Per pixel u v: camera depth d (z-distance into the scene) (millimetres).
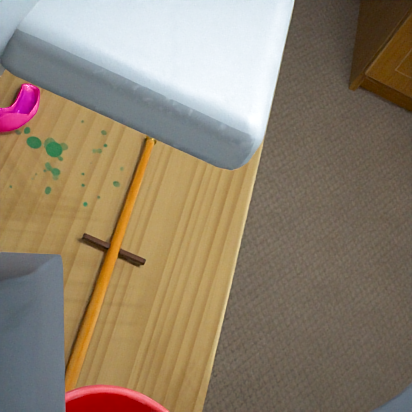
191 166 712
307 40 2389
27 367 131
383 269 2035
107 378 583
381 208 2142
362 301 1958
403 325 1965
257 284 1873
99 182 668
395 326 1955
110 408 469
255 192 2014
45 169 656
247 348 1776
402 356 1916
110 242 643
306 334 1850
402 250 2092
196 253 667
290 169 2096
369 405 1811
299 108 2225
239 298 1836
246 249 1913
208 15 106
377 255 2052
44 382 142
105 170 677
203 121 98
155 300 630
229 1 109
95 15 98
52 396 149
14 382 129
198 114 98
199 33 103
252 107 100
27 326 130
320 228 2029
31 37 95
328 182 2121
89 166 673
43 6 96
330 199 2092
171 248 660
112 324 607
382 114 2339
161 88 97
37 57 95
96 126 697
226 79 101
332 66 2368
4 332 125
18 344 128
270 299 1864
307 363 1811
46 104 690
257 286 1870
